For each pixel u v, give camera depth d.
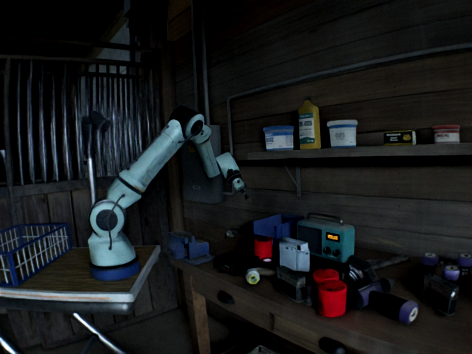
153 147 0.918
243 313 1.056
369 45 1.117
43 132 1.757
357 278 0.876
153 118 2.995
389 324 0.640
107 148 3.889
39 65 7.003
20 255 1.008
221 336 2.005
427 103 0.971
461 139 0.887
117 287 0.780
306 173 1.461
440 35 0.882
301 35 1.377
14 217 1.630
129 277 0.855
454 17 0.823
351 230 1.066
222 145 1.978
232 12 1.739
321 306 0.735
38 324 1.696
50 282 0.794
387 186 1.140
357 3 1.119
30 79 1.668
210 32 1.931
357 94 1.198
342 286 0.735
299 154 1.241
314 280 0.824
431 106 0.960
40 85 1.725
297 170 1.496
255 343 1.542
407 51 0.997
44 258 0.985
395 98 1.069
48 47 6.486
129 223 2.191
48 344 1.727
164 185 2.393
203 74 1.965
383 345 0.577
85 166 5.114
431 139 0.978
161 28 2.785
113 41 3.469
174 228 2.395
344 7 1.171
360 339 0.625
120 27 3.405
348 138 1.107
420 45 0.951
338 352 0.716
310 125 1.260
